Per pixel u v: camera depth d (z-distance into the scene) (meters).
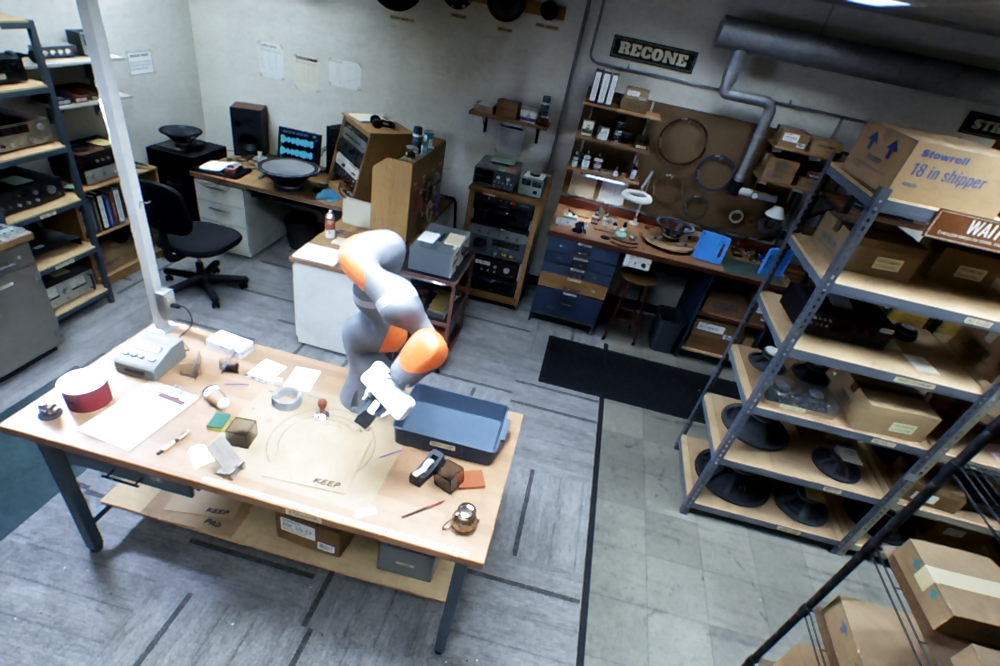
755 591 2.743
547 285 4.366
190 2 4.343
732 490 3.085
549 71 4.109
